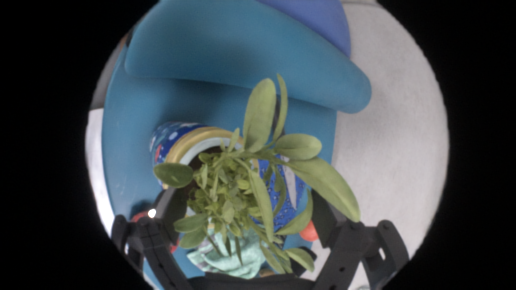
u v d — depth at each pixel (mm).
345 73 318
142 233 53
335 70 293
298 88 290
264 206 91
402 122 550
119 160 208
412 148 514
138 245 54
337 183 64
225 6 141
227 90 328
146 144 244
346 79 326
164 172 88
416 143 497
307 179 81
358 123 713
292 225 115
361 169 703
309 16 312
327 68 278
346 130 759
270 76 241
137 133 230
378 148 643
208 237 91
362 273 599
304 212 112
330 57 275
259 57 204
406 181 530
